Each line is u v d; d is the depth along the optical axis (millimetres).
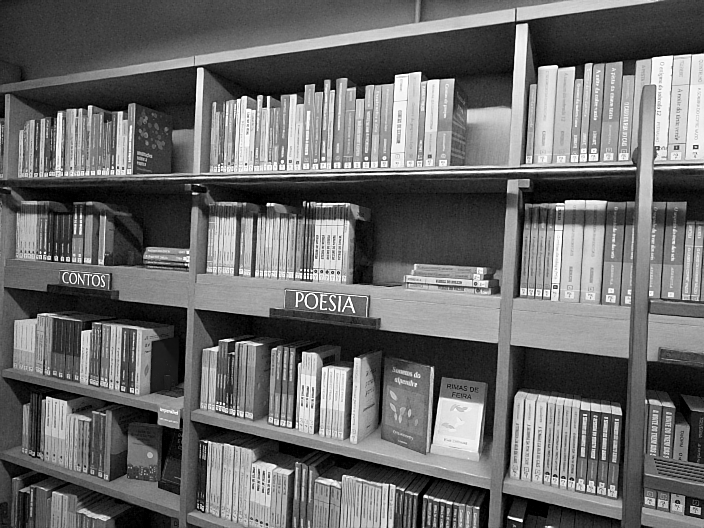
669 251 1028
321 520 1359
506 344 1128
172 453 1700
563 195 1345
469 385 1326
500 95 1412
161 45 1944
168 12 1929
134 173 1651
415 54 1314
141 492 1631
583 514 1189
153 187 1710
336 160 1340
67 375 1774
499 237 1414
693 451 1014
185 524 1513
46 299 2017
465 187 1345
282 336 1709
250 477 1457
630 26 1103
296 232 1391
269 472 1425
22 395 1951
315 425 1378
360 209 1384
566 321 1077
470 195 1447
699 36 1135
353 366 1388
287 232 1403
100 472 1713
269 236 1427
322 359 1394
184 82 1631
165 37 1936
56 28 2192
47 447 1815
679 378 1238
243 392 1462
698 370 1222
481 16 1136
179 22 1907
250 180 1325
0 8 2353
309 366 1374
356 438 1316
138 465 1715
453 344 1468
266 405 1508
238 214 1480
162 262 1630
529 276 1138
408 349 1525
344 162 1330
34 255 1847
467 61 1344
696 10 1022
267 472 1428
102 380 1708
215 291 1463
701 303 802
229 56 1425
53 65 2201
